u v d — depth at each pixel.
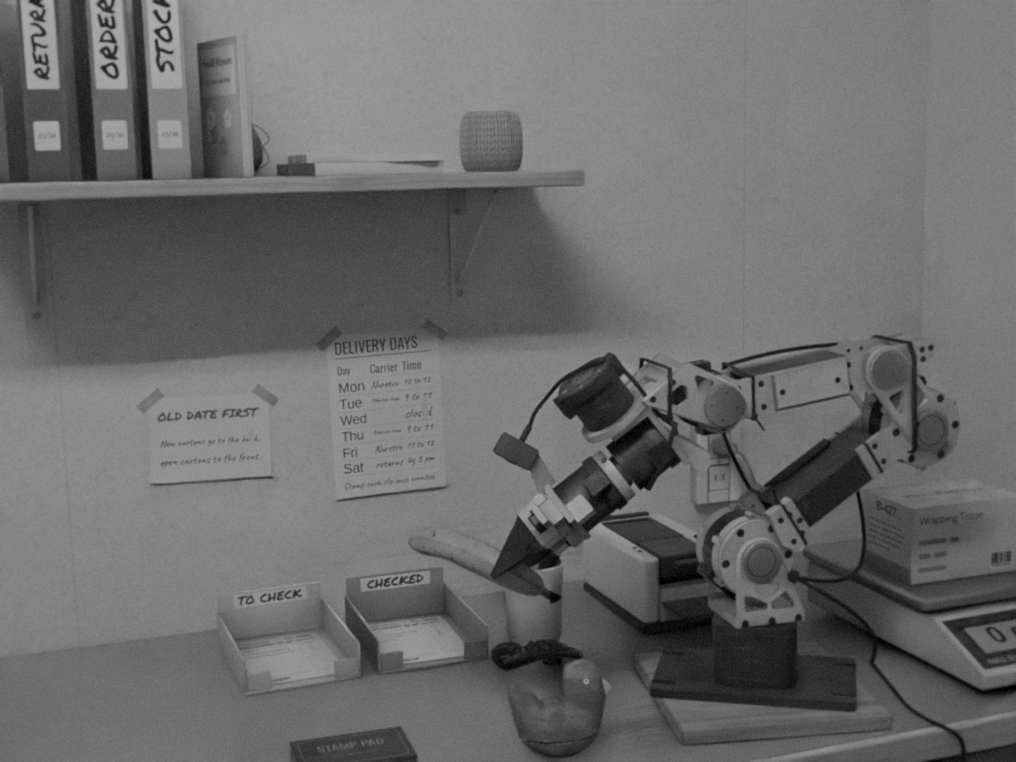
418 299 1.750
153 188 1.415
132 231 1.616
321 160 1.487
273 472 1.718
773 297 1.931
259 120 1.649
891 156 1.964
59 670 1.578
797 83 1.894
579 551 1.883
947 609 1.526
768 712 1.375
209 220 1.645
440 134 1.729
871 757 1.341
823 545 1.716
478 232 1.671
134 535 1.669
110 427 1.641
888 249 1.985
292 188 1.465
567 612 1.744
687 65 1.833
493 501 1.828
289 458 1.722
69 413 1.622
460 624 1.678
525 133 1.768
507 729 1.388
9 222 1.568
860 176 1.951
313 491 1.740
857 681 1.496
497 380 1.804
